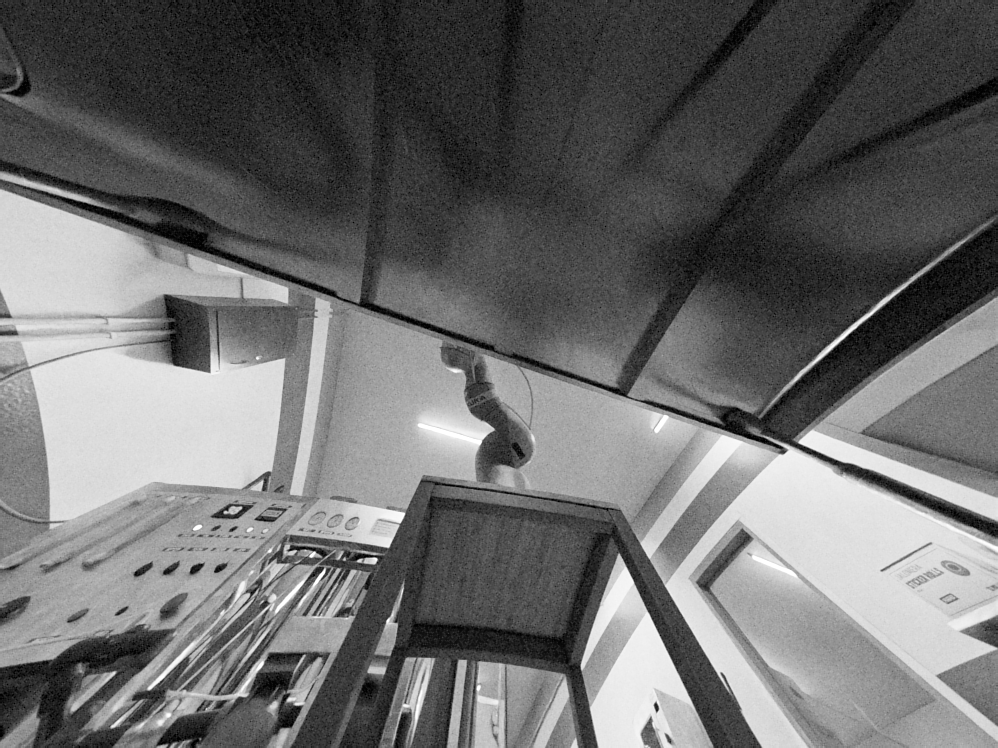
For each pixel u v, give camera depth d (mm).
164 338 1317
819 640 3958
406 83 359
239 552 1108
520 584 503
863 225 429
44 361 1105
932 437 525
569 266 433
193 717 723
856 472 395
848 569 1894
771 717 2100
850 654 3993
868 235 434
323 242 418
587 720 482
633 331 475
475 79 357
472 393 819
